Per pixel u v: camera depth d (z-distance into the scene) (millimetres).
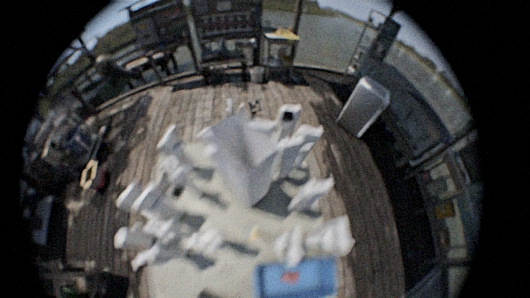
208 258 543
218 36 1717
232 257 546
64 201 1480
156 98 2242
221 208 617
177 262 532
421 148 1174
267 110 1998
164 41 1554
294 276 487
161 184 603
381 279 1155
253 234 573
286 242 364
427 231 1298
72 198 1506
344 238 324
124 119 2087
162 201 430
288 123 534
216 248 322
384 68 1328
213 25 1485
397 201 1491
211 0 1090
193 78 2431
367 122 1529
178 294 482
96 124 2156
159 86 2419
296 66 2517
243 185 374
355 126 1720
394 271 1167
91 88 2756
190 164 632
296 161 605
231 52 1863
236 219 600
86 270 999
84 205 1469
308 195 387
